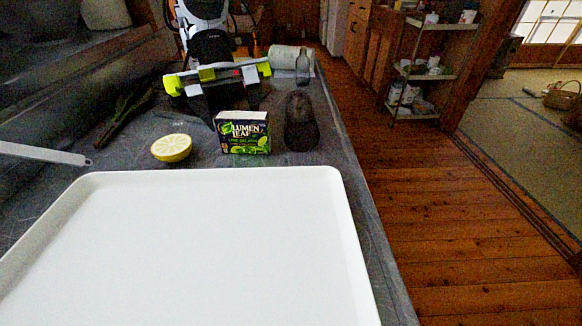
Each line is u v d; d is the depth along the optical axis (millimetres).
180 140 389
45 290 231
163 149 370
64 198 301
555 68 3083
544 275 1000
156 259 257
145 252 263
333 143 431
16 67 395
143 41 691
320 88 627
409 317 211
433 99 1989
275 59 701
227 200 322
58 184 353
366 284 215
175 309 218
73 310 217
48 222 279
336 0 2946
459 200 1333
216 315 215
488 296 940
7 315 213
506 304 916
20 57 443
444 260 1060
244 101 533
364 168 1554
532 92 2420
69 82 443
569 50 2948
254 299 225
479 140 1793
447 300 931
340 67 3125
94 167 384
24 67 394
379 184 1438
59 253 262
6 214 310
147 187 342
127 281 238
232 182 346
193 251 264
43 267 249
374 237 277
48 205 320
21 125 350
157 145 379
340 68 3094
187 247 268
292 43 4143
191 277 241
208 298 226
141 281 238
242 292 230
